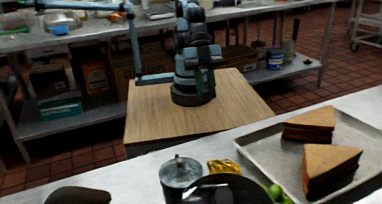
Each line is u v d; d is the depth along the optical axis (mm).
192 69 738
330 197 489
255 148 661
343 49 3894
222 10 2218
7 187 1900
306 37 4508
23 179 1959
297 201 486
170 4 2654
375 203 503
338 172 538
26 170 2042
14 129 1916
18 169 2058
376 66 3298
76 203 477
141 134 853
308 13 6063
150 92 1111
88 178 609
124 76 2251
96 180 602
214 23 5804
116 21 2053
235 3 2323
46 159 2142
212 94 705
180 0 850
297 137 668
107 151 2181
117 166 638
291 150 646
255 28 5226
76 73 2885
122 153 2147
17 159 2165
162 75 1026
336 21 5293
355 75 3116
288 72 2657
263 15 6179
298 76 3196
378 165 585
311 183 506
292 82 3062
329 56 3689
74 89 2631
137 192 564
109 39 3280
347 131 696
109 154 2146
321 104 824
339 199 516
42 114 2110
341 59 3567
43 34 1879
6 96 2475
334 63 3464
